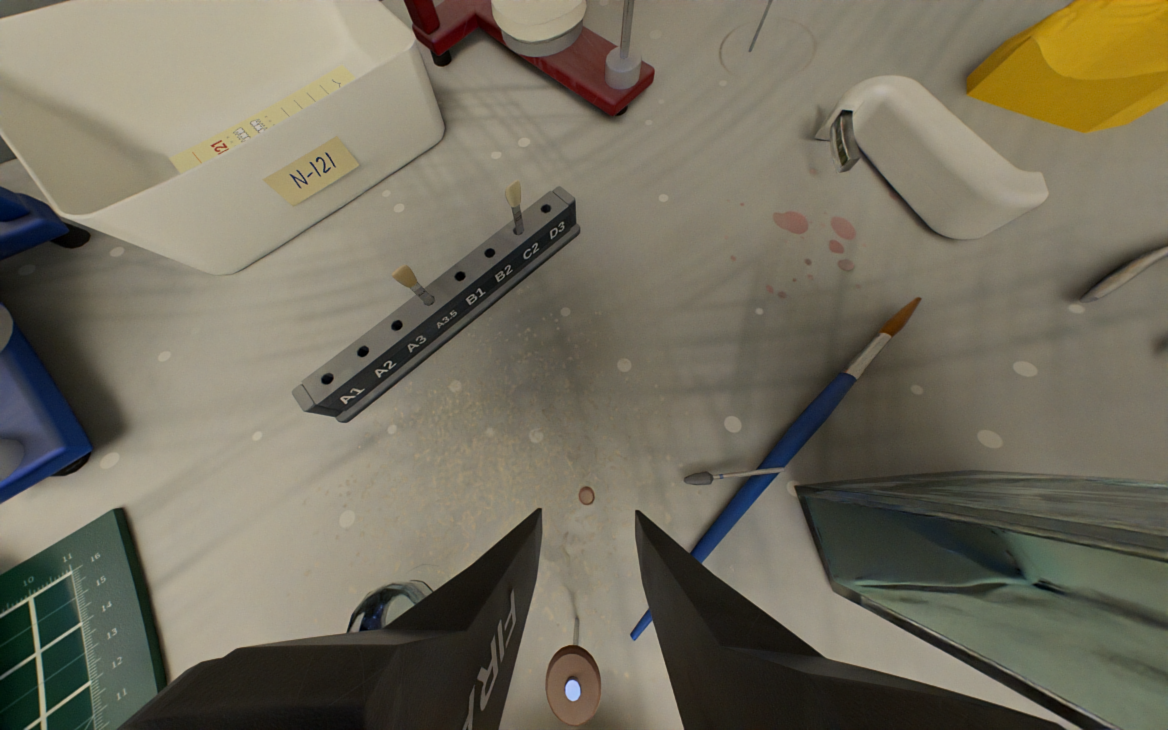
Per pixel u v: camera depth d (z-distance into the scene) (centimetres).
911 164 18.6
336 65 27.4
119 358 20.5
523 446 17.0
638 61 20.9
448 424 17.7
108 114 23.7
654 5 27.0
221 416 18.8
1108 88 19.0
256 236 20.7
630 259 20.0
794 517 15.0
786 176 21.0
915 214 19.4
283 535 16.6
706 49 25.1
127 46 22.7
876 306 17.9
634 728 13.3
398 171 23.8
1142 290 17.1
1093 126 19.7
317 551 16.2
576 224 20.7
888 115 19.1
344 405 17.5
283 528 16.7
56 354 20.8
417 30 25.4
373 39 24.2
